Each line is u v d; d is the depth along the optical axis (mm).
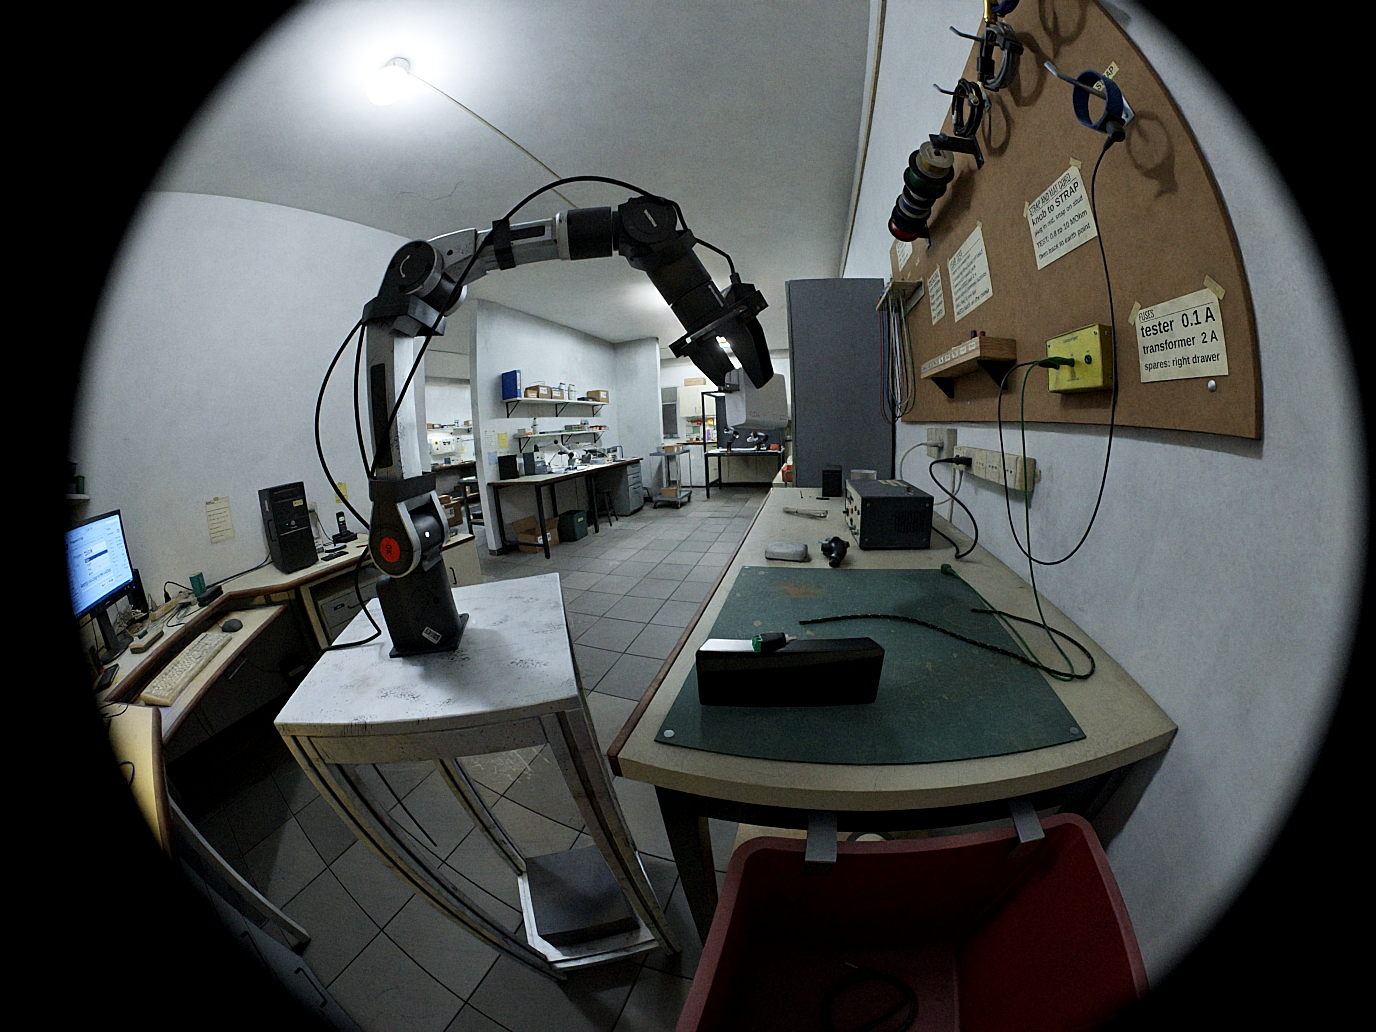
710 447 7048
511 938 295
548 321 4078
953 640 363
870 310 1371
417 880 207
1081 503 346
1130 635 229
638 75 847
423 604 315
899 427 1400
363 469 1587
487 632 369
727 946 138
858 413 1479
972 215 490
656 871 710
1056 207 256
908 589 508
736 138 1324
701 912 330
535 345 3904
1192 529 156
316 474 1273
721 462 7057
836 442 1527
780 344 6488
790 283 1426
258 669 792
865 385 1447
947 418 824
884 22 428
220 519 690
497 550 3471
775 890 220
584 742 289
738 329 361
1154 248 133
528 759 1092
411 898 413
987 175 385
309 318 1071
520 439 3804
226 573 706
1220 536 120
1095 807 166
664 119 1153
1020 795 191
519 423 3771
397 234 1470
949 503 852
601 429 5128
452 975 240
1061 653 290
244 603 790
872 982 170
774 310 4436
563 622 403
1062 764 163
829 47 679
